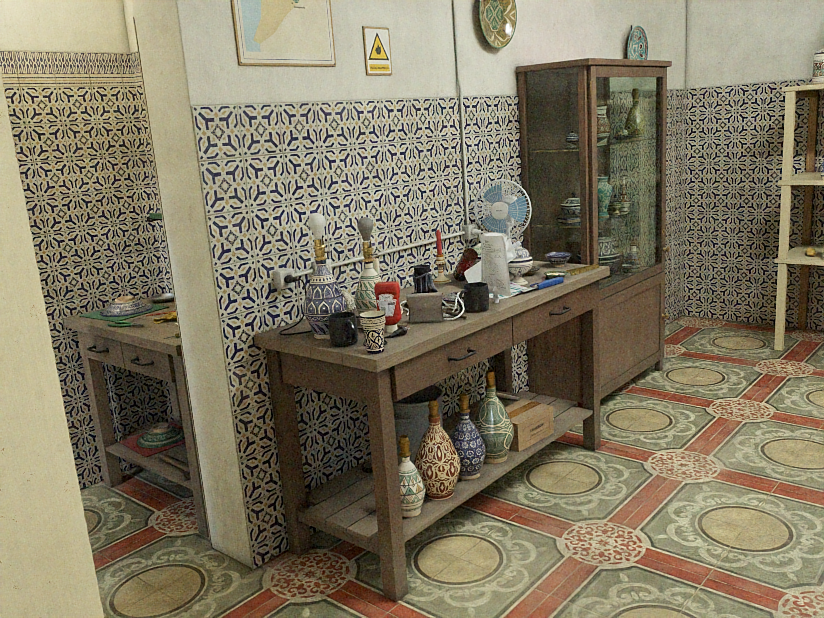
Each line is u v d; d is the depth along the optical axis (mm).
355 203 2924
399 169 3096
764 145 4988
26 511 883
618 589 2469
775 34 4807
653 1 4731
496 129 3582
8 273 841
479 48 3432
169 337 2824
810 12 4656
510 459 3002
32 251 858
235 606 2521
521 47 3685
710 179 5263
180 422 3641
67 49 3219
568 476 3257
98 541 2996
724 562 2573
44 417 888
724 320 5407
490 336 2710
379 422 2339
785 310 4636
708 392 4088
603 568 2587
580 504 3018
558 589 2491
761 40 4867
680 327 5313
